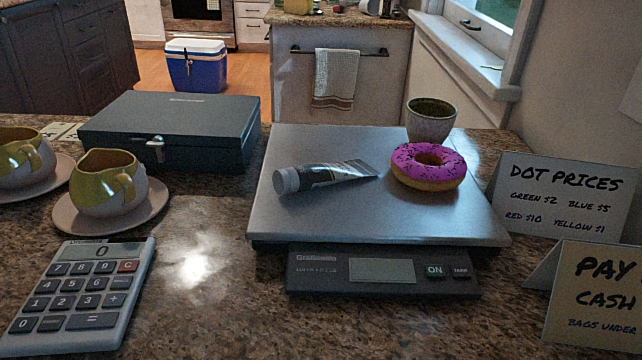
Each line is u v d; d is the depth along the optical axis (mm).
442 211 512
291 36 1776
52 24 2266
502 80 858
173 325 401
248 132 669
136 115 665
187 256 484
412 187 547
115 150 547
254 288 445
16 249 484
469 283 437
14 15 1972
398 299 439
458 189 557
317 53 1746
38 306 391
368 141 674
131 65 3246
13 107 1992
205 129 629
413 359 378
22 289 433
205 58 3301
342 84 1808
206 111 689
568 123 663
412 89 1745
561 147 680
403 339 396
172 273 460
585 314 389
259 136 767
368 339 395
